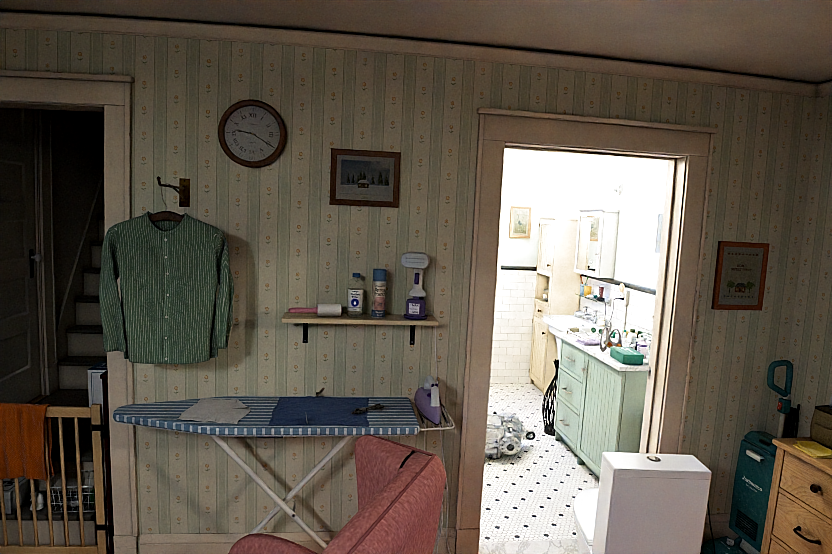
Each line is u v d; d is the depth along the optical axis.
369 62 2.289
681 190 2.555
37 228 3.342
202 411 2.121
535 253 5.485
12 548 2.332
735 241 2.614
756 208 2.609
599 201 4.882
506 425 3.870
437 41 2.312
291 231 2.328
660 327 2.687
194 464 2.387
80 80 2.128
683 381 2.643
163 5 2.010
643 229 4.145
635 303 4.206
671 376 2.631
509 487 3.389
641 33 2.086
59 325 3.609
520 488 3.381
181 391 2.343
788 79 2.551
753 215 2.611
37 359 3.409
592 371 3.556
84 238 3.940
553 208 5.456
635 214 4.266
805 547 2.087
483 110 2.339
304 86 2.265
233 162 2.263
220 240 2.056
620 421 3.198
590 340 3.735
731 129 2.544
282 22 2.166
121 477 2.333
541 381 5.240
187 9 2.047
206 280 2.062
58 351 3.602
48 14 2.072
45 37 2.107
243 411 2.150
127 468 2.332
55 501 2.584
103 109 2.230
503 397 5.138
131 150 2.203
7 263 3.060
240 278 2.322
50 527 2.347
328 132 2.300
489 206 2.412
